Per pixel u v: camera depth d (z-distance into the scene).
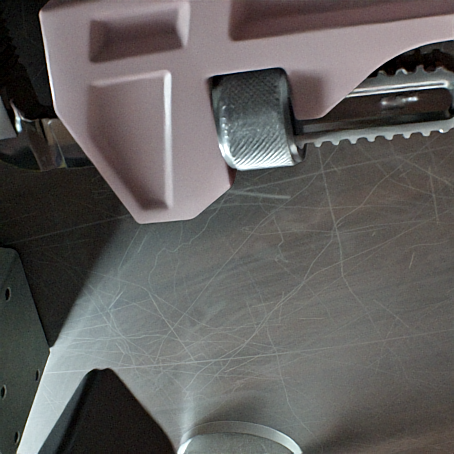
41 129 0.195
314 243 0.237
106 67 0.175
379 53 0.162
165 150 0.188
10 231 0.251
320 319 0.263
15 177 0.233
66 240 0.251
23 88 0.196
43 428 0.346
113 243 0.249
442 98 0.172
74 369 0.306
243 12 0.165
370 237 0.232
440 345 0.265
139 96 0.180
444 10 0.155
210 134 0.182
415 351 0.269
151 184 0.196
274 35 0.164
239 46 0.167
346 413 0.303
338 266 0.243
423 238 0.230
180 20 0.168
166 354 0.289
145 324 0.277
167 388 0.306
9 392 0.254
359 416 0.304
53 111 0.195
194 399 0.309
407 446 0.316
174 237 0.243
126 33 0.173
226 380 0.296
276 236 0.237
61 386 0.317
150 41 0.172
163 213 0.199
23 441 0.359
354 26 0.160
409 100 0.173
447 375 0.277
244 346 0.279
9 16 0.192
